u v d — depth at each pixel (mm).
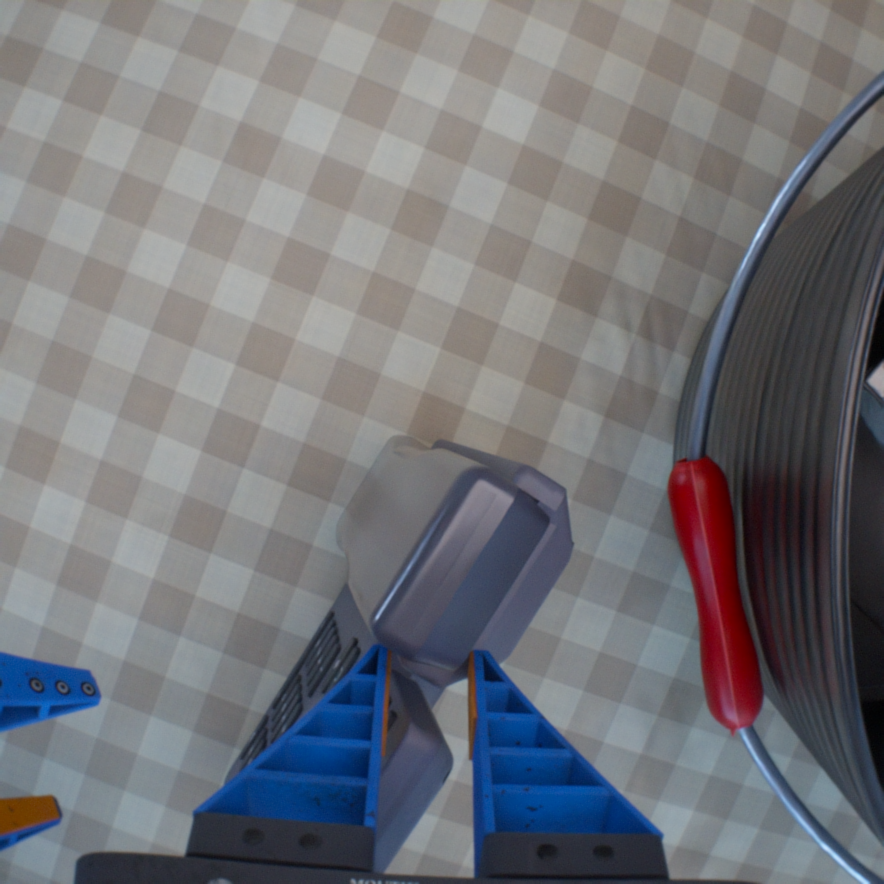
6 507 442
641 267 477
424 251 463
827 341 276
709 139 480
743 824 491
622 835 218
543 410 472
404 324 463
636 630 481
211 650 455
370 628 255
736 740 489
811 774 496
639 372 478
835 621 250
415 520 270
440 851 471
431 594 253
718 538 340
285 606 459
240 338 454
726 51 480
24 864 445
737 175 482
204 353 452
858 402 249
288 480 458
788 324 321
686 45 477
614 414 477
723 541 340
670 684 484
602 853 212
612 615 479
